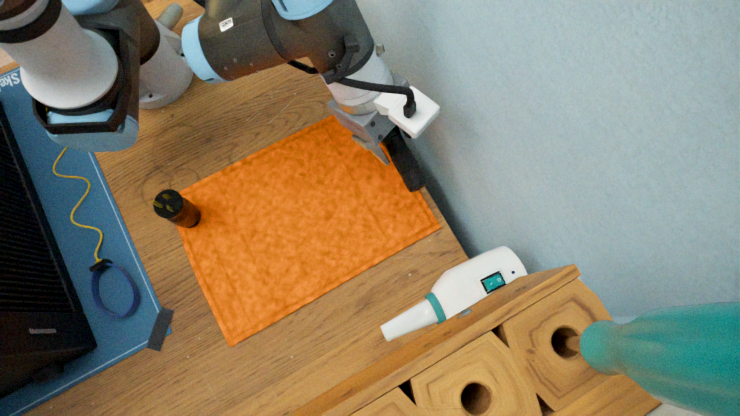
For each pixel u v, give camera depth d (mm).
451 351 197
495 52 399
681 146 270
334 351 614
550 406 192
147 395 596
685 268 316
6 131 661
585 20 290
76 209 652
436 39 489
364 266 639
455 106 527
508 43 376
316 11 376
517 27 355
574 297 203
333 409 190
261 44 407
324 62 425
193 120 692
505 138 457
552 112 367
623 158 319
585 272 441
